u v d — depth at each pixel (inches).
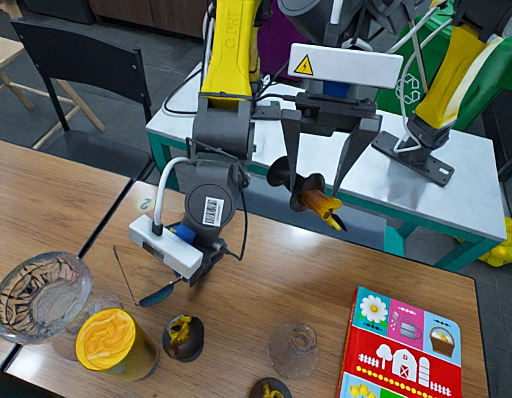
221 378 18.03
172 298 20.51
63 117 43.12
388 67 9.78
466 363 19.34
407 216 28.05
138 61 32.26
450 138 32.89
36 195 24.48
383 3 12.58
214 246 17.06
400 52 59.41
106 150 42.53
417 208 27.23
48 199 24.34
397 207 27.51
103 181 25.69
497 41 18.86
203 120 15.02
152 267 21.66
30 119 70.01
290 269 22.22
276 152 30.10
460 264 30.62
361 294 20.42
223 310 20.27
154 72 83.24
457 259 30.18
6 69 80.01
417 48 19.74
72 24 94.89
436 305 21.37
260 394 15.32
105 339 13.36
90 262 21.58
